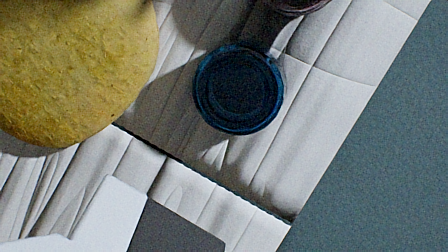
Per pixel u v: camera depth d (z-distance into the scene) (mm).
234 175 246
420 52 227
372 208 243
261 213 248
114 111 241
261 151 242
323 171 240
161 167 251
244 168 245
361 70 229
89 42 232
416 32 225
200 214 253
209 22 235
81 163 257
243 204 248
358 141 238
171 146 248
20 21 235
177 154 249
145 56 234
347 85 231
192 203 252
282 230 248
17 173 263
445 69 227
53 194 262
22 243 58
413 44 226
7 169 263
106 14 229
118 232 68
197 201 252
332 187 243
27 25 235
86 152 255
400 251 245
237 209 249
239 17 232
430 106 230
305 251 251
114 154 253
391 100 232
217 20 234
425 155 235
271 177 244
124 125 250
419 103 231
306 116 236
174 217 76
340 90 232
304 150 239
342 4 225
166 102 245
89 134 246
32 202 265
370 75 229
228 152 245
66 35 233
